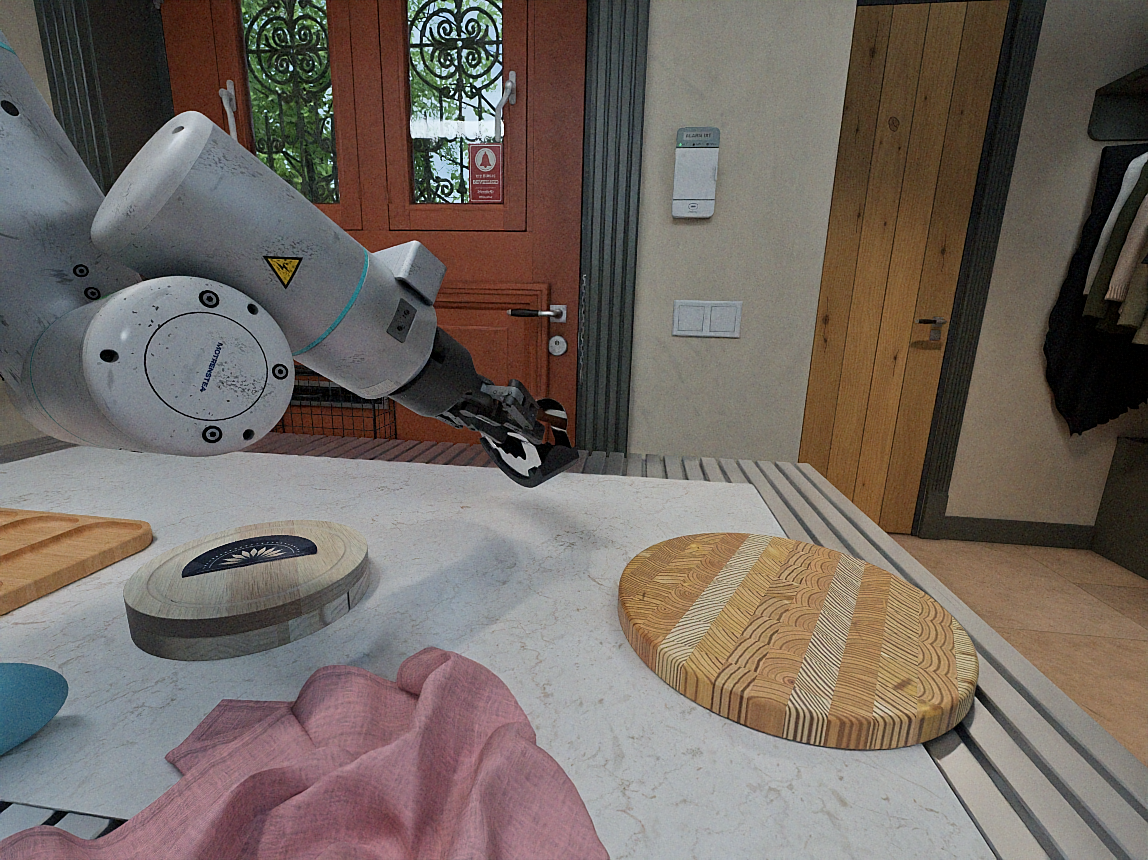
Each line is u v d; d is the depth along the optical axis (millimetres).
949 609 525
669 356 1217
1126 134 2118
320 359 368
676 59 1081
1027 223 2252
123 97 1308
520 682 403
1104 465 2427
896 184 2284
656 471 959
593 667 422
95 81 1252
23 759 325
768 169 1104
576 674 414
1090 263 2209
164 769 320
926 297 2368
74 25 1203
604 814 299
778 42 1051
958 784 327
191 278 281
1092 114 2127
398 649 438
